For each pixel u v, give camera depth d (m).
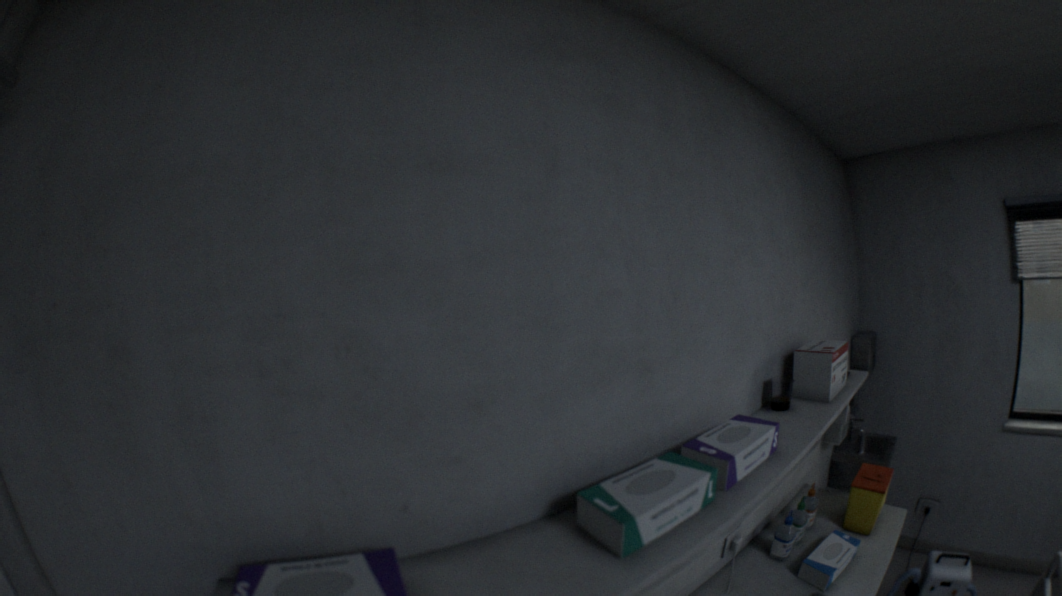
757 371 0.929
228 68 0.356
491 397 0.553
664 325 0.728
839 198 1.492
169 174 0.330
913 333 1.324
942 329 1.139
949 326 1.095
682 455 0.671
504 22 0.567
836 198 1.454
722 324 0.833
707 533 0.464
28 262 0.190
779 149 1.076
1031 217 0.523
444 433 0.518
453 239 0.529
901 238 1.359
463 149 0.535
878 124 1.062
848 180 1.630
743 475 0.600
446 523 0.514
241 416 0.385
